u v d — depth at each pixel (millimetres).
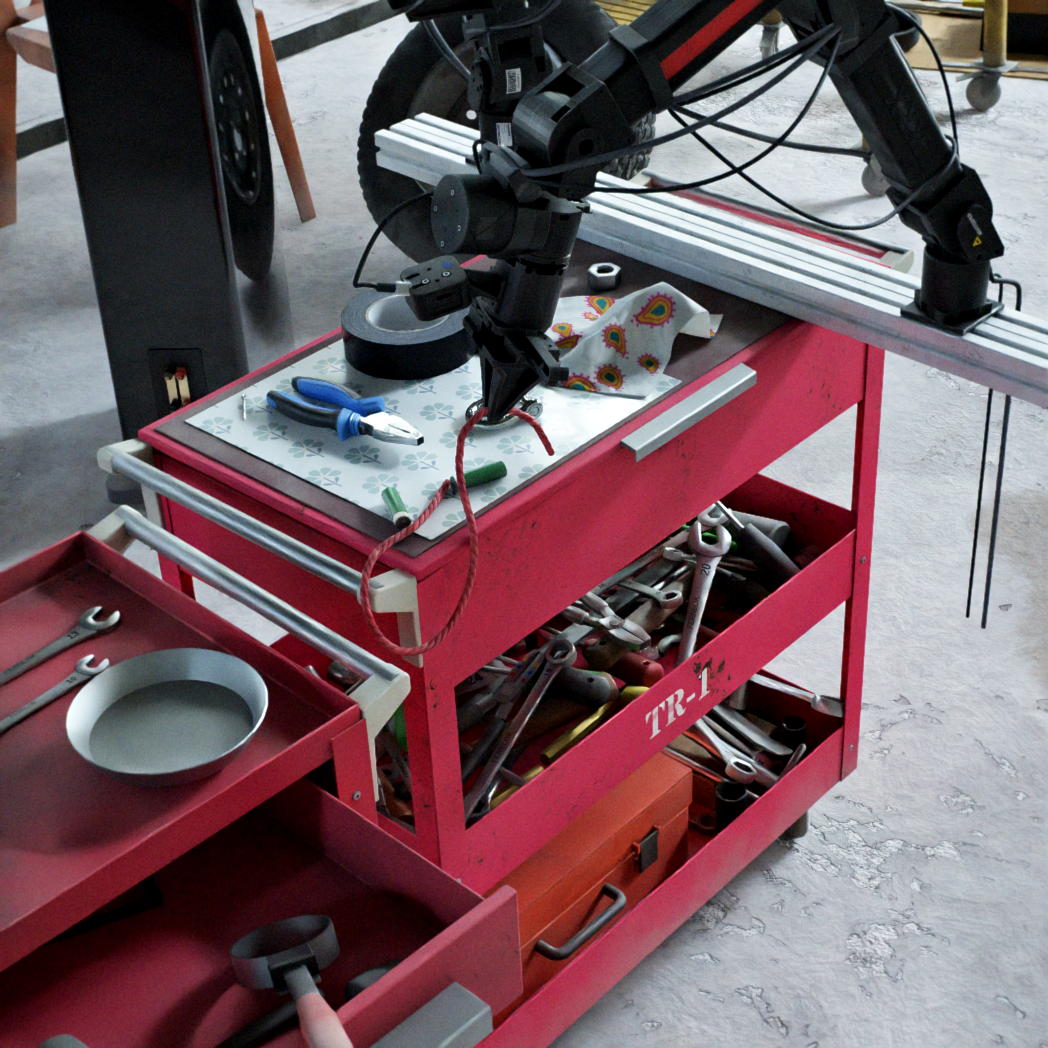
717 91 1513
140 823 1375
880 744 2560
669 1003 2200
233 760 1409
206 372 3013
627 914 2060
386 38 4924
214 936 1412
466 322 1609
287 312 3264
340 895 1441
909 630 2765
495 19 2040
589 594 2093
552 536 1707
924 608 2807
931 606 2810
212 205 2856
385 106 3751
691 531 2156
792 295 1902
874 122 1634
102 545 1624
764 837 2245
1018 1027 2150
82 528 3076
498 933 1316
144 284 2933
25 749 1449
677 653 2067
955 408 3276
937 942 2262
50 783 1416
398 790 1891
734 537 2197
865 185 3980
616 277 1967
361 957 1388
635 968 2247
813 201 3995
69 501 3144
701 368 1828
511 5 2050
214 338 2979
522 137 1514
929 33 4777
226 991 1366
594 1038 2162
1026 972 2217
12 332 3651
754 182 1535
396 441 1712
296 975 1288
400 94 3744
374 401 1753
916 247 3796
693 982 2225
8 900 1316
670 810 2166
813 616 2144
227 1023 1342
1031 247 3776
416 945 1396
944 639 2744
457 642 1654
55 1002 1364
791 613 2102
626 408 1768
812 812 2456
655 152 4242
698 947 2270
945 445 3178
